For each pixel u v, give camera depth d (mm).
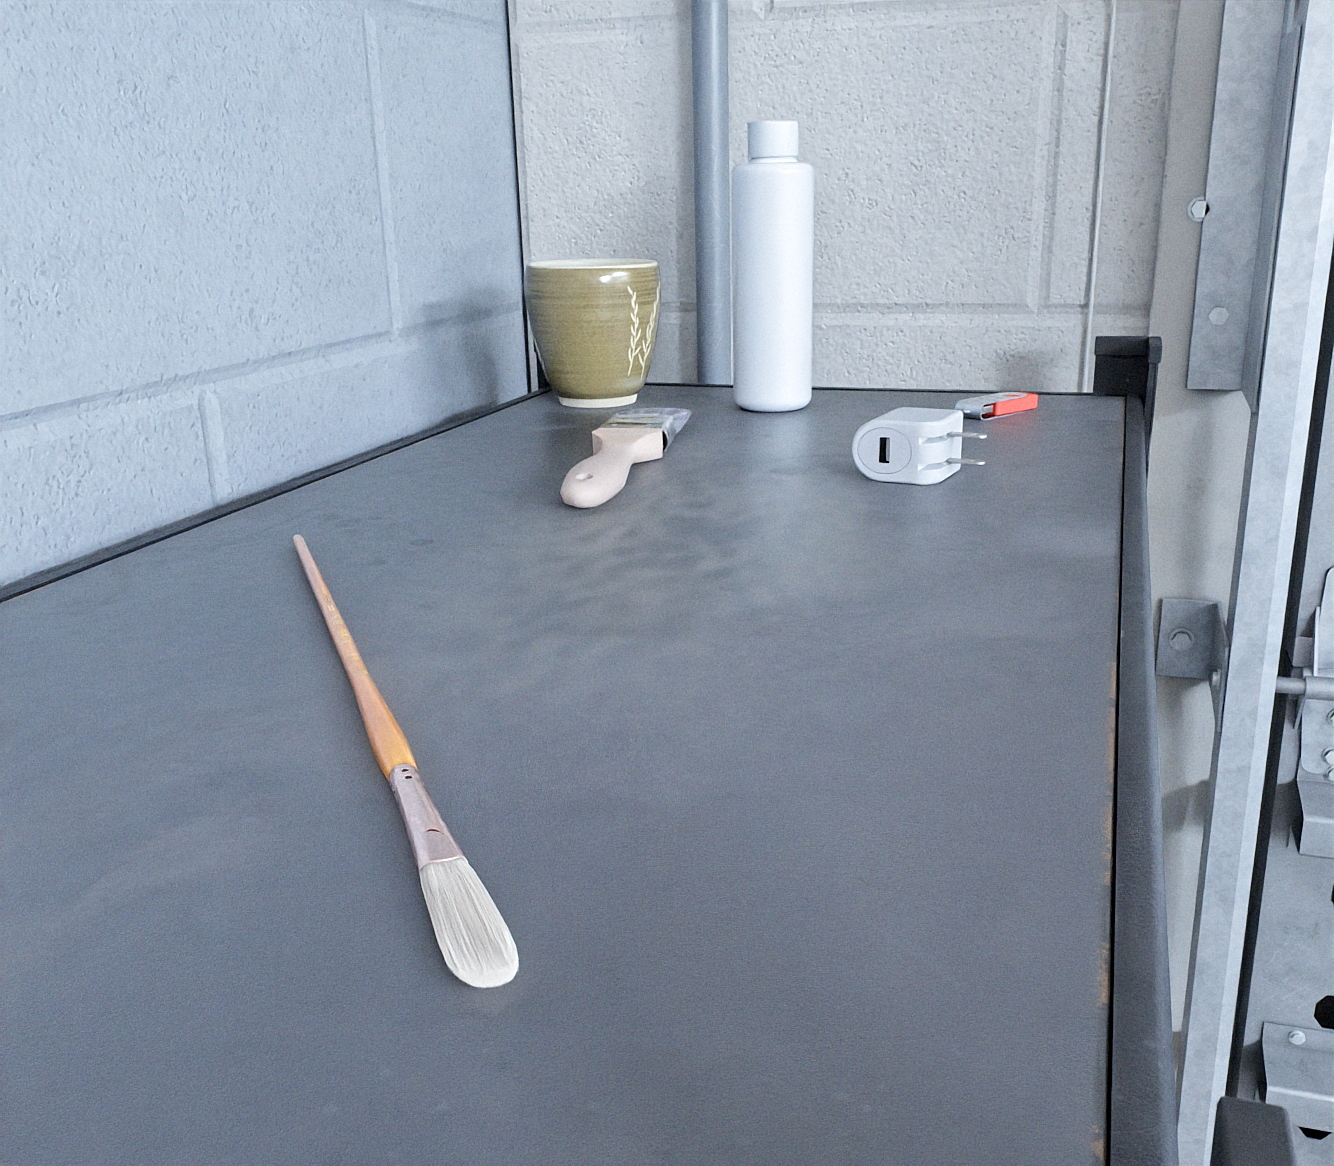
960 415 642
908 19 924
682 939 259
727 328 1005
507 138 1023
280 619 454
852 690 381
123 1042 233
